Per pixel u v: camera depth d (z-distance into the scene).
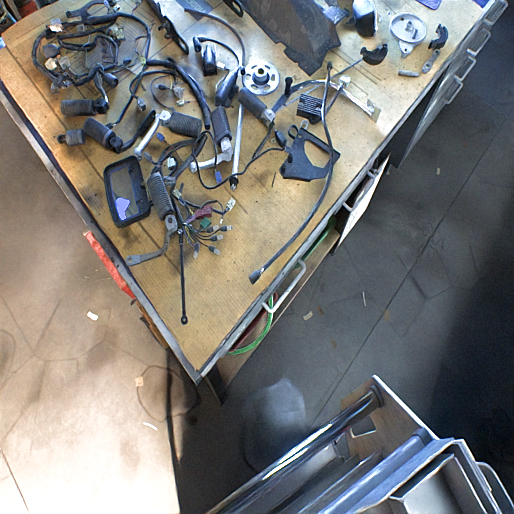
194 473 1.334
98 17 1.205
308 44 1.144
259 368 1.488
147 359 1.498
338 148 1.014
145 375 1.473
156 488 1.313
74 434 1.382
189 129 0.997
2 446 1.365
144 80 1.116
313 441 0.603
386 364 1.498
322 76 1.129
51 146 1.010
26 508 1.286
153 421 1.403
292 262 0.917
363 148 1.015
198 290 0.843
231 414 1.417
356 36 1.207
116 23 1.225
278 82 1.107
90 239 1.139
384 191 1.844
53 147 1.008
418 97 1.114
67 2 1.275
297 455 0.594
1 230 1.735
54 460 1.347
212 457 1.355
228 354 1.332
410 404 1.436
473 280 1.651
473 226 1.766
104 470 1.335
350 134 1.035
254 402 1.435
